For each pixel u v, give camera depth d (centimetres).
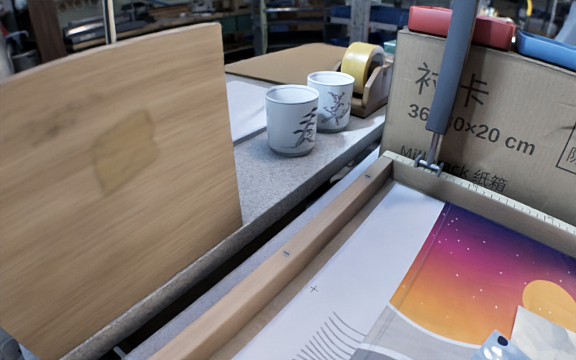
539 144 27.5
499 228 30.6
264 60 87.0
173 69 18.4
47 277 16.2
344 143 45.7
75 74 13.7
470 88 29.8
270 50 222.8
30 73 11.8
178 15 246.8
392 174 38.9
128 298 22.5
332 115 46.4
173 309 40.7
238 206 29.6
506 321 21.3
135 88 16.9
